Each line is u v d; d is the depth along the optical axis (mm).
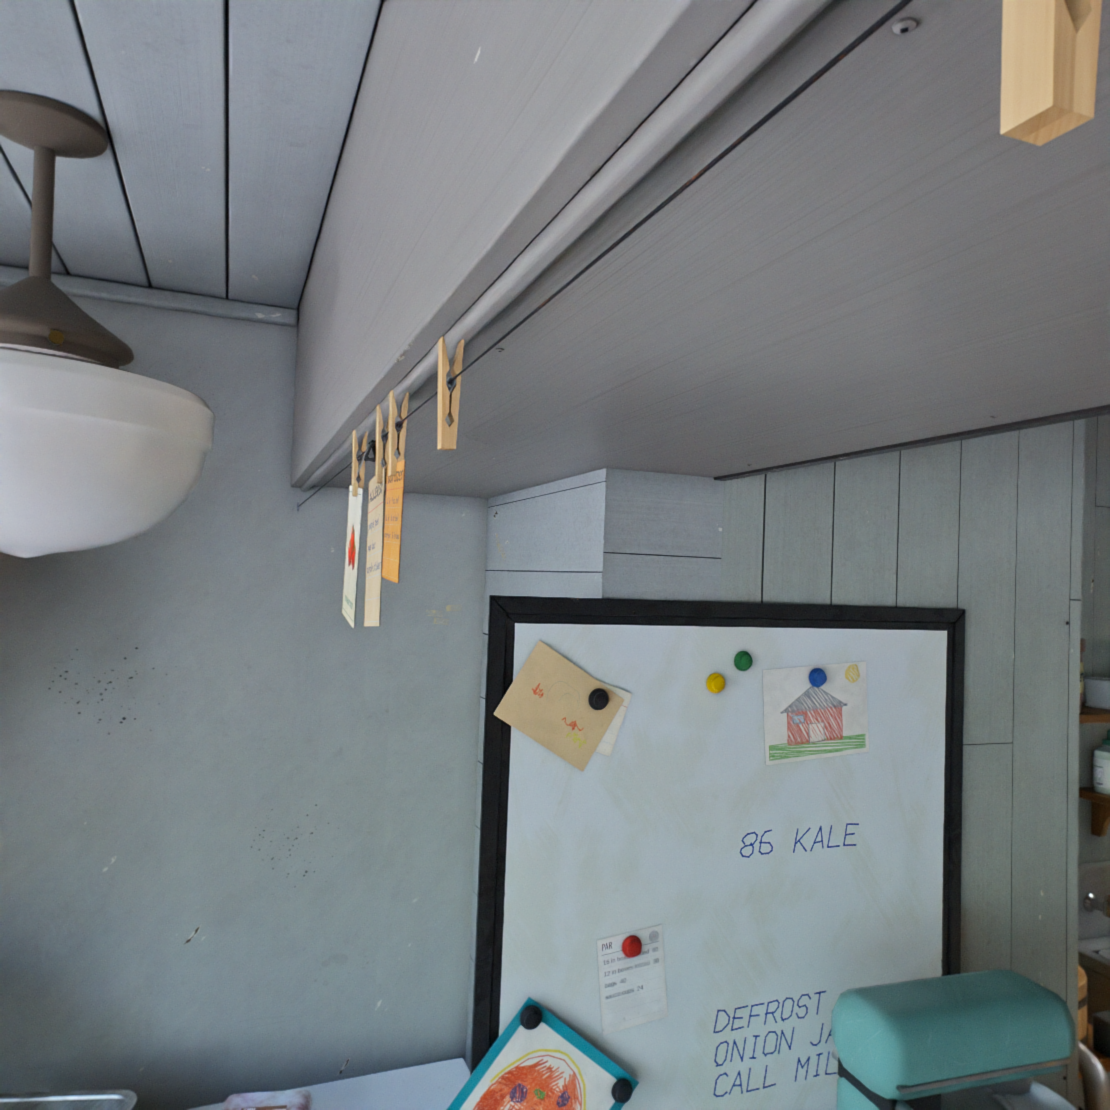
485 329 594
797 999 1406
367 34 840
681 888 1331
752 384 728
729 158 345
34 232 1024
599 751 1282
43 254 1026
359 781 1778
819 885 1426
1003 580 1595
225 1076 1679
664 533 1337
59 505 913
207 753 1673
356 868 1774
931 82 291
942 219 396
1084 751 2549
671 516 1342
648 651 1317
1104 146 329
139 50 885
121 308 1630
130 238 1392
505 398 821
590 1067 1249
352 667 1776
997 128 318
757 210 392
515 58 399
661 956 1315
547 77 355
